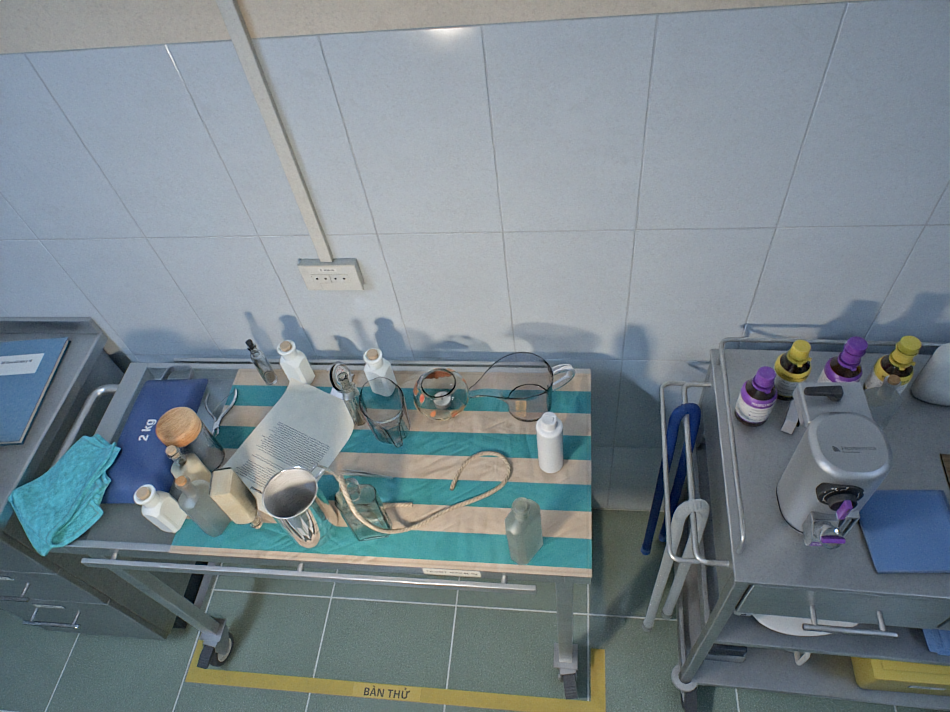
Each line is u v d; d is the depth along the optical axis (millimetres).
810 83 1009
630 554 2112
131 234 1408
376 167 1210
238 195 1295
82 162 1267
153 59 1083
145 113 1167
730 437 1263
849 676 1704
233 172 1251
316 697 1959
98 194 1328
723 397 1373
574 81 1043
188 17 1023
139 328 1670
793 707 1812
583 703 1872
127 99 1148
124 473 1423
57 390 1583
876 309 1369
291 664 2022
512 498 1331
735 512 1224
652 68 1015
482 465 1383
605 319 1474
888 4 911
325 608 2114
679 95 1044
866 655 1393
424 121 1125
